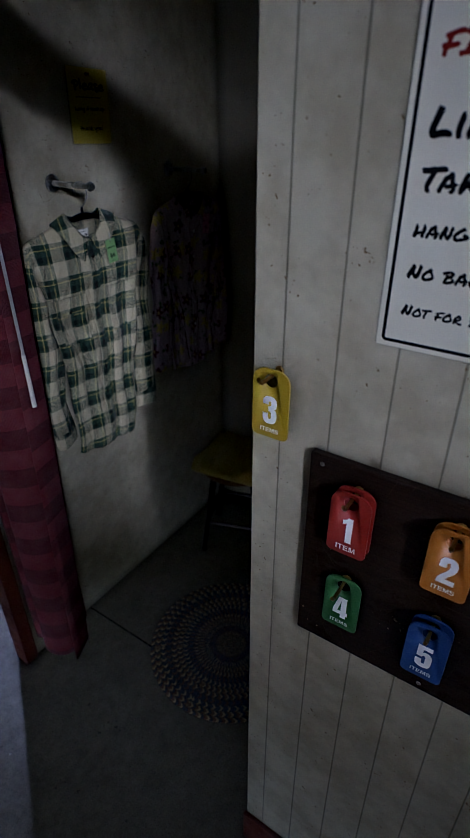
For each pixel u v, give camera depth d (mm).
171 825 1545
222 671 1963
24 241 1502
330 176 606
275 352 754
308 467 810
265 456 852
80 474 1955
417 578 764
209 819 1558
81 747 1736
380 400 692
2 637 2101
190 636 2095
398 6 503
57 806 1589
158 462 2340
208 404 2545
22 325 1288
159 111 1779
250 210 2118
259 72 602
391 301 626
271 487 874
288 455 823
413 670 808
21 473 1439
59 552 1585
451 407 642
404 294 614
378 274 623
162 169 1865
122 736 1766
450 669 803
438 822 1002
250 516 2718
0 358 1287
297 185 633
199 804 1592
